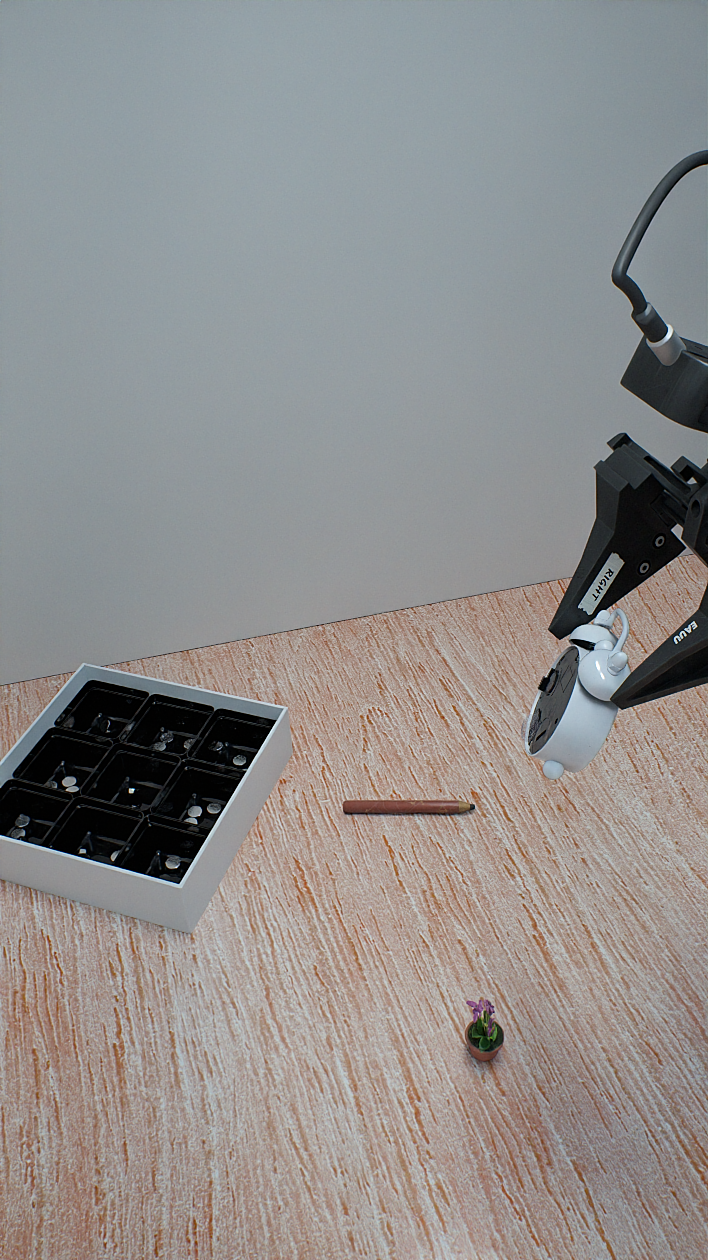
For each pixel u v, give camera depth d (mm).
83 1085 725
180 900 790
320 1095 713
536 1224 646
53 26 734
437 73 812
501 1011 754
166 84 772
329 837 880
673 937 795
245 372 914
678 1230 640
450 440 1002
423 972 781
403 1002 763
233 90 785
